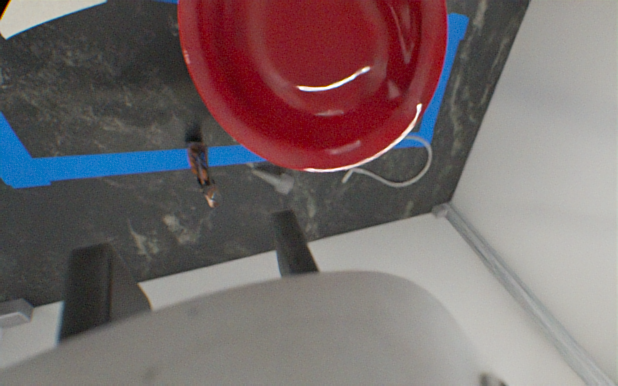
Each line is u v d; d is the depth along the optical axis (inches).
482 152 27.56
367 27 15.67
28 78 11.72
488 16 19.89
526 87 22.42
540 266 25.01
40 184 14.15
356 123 17.50
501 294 26.82
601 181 19.49
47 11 10.54
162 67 13.48
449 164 28.49
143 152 15.32
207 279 21.62
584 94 19.16
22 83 11.73
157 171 16.24
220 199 17.94
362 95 17.54
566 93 20.08
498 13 20.11
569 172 21.14
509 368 22.04
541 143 22.44
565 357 23.47
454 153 27.76
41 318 17.69
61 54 11.75
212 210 19.42
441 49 15.05
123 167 15.33
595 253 20.88
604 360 22.08
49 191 14.51
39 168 13.74
